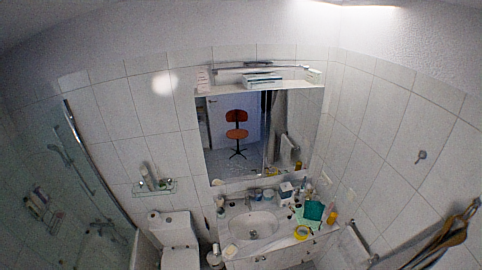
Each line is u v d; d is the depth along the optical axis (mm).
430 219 525
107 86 879
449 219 378
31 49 591
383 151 833
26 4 231
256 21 892
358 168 1047
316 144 1471
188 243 1568
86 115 922
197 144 1222
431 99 518
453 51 371
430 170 549
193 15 810
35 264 636
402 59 627
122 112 983
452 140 439
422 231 558
